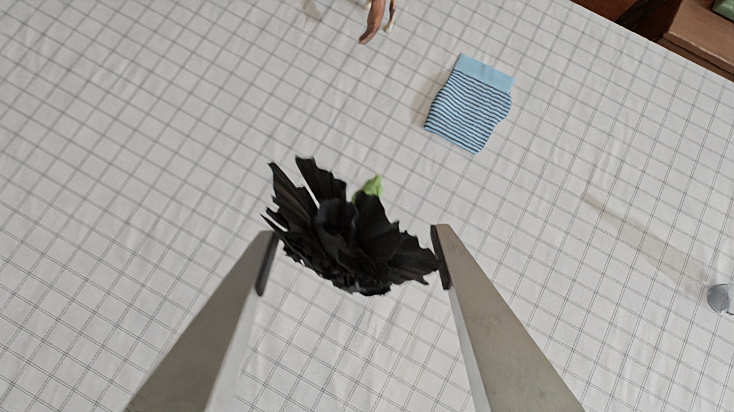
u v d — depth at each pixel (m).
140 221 0.446
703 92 0.523
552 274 0.460
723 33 0.822
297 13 0.514
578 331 0.447
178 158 0.464
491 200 0.475
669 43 0.848
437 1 0.530
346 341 0.431
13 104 0.467
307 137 0.479
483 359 0.096
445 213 0.468
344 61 0.503
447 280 0.125
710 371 0.446
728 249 0.478
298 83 0.493
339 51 0.506
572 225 0.474
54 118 0.466
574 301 0.454
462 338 0.110
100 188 0.452
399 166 0.477
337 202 0.115
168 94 0.480
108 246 0.439
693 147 0.505
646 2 1.026
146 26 0.498
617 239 0.473
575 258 0.465
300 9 0.515
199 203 0.454
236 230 0.450
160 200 0.453
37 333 0.416
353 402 0.419
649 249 0.473
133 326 0.423
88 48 0.487
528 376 0.092
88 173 0.455
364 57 0.506
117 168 0.458
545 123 0.500
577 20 0.535
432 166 0.480
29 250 0.433
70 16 0.495
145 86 0.481
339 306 0.439
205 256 0.442
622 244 0.472
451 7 0.529
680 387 0.441
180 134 0.471
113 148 0.462
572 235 0.471
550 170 0.487
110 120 0.469
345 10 0.519
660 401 0.436
